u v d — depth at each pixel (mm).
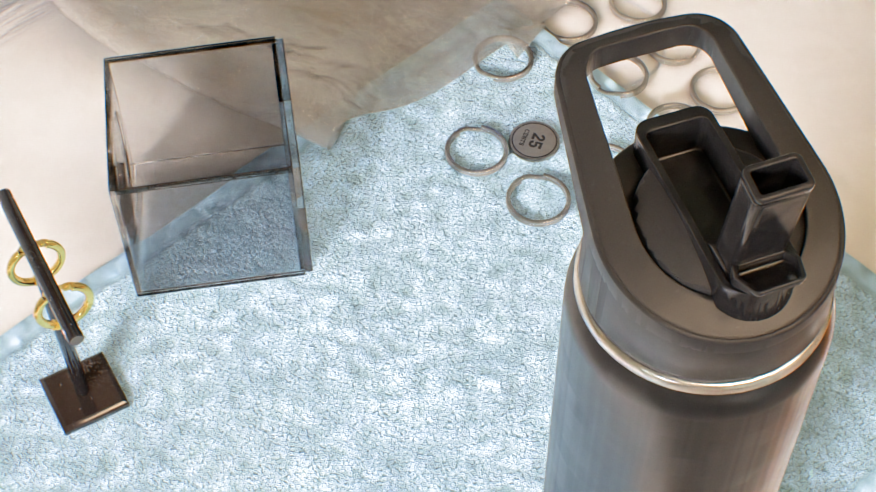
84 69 810
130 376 696
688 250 392
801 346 402
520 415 683
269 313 715
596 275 400
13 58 815
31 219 753
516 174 761
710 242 391
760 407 410
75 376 672
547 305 717
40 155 776
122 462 670
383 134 776
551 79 796
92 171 770
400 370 697
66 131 785
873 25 825
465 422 681
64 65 811
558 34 821
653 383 407
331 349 703
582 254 412
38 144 780
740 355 392
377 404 687
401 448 674
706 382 402
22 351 703
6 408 686
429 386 692
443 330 709
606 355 413
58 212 755
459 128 773
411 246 736
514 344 704
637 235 395
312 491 662
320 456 672
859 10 832
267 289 723
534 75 798
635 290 390
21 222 620
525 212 747
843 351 701
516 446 674
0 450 673
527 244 737
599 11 831
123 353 703
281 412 685
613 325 403
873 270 732
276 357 701
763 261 383
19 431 679
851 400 686
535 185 757
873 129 783
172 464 670
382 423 681
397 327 710
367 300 719
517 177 760
